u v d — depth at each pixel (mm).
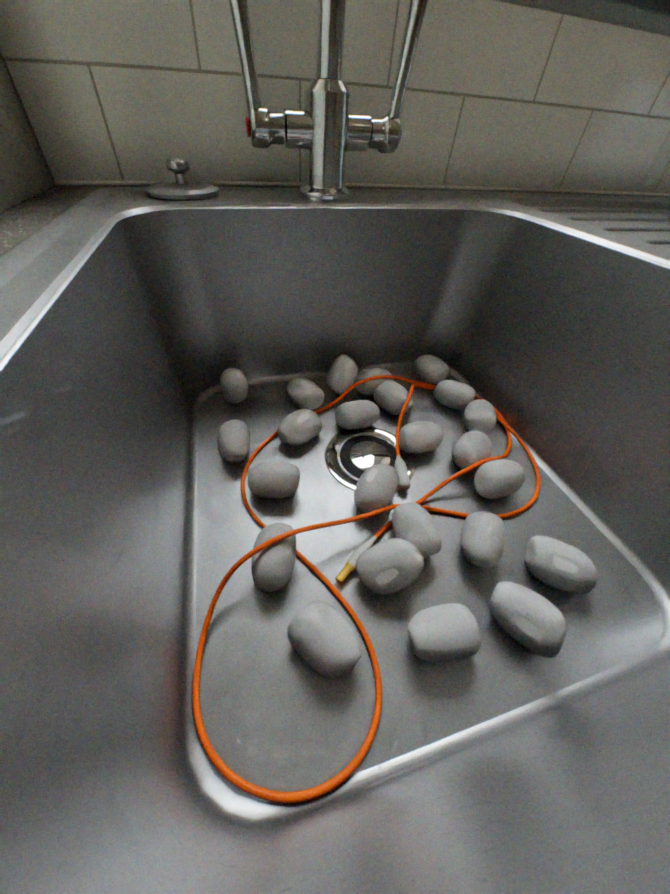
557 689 190
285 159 368
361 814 126
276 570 208
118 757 113
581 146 438
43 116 298
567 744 125
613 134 437
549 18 339
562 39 354
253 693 183
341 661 174
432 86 356
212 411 357
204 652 197
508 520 274
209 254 300
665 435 226
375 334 403
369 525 265
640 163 475
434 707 182
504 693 188
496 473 271
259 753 165
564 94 391
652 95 415
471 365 406
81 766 95
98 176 337
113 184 341
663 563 234
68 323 142
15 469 96
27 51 269
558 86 384
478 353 392
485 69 356
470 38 336
